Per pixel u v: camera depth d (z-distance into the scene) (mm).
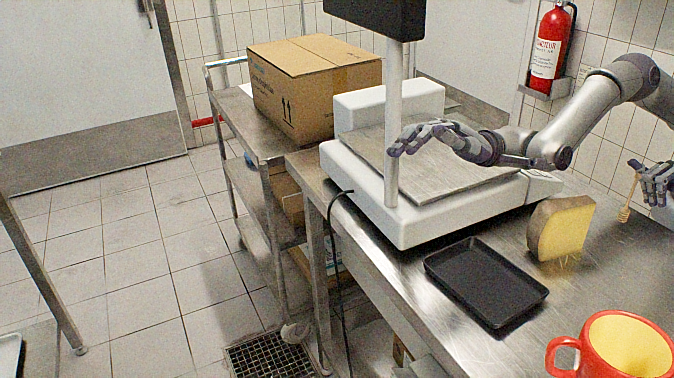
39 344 1532
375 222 870
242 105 1651
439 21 3234
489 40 2839
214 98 1687
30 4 2316
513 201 890
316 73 1266
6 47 2358
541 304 712
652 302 701
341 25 3296
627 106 2117
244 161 1950
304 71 1263
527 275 741
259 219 1586
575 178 1027
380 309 1216
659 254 795
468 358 634
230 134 3321
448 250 811
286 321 1622
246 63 3118
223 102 1685
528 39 2539
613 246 821
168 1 2708
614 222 882
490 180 849
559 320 682
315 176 1081
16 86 2469
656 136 2024
